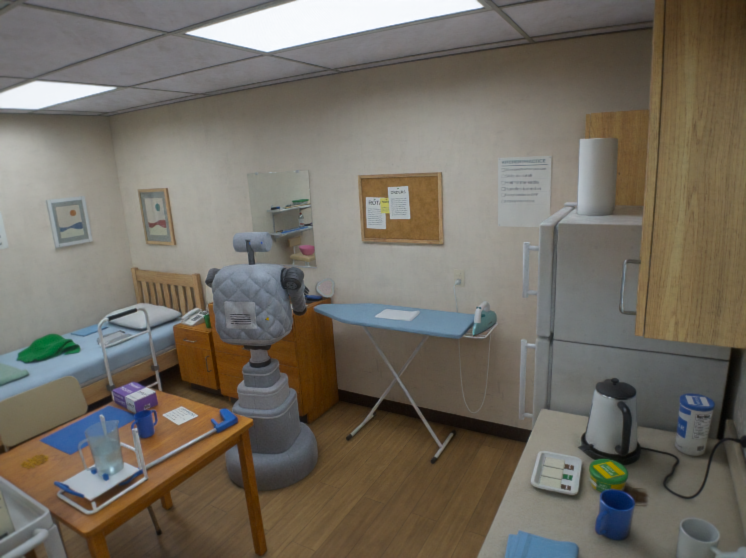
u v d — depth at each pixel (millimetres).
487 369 2989
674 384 1554
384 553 2256
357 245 3363
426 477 2802
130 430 2071
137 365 3766
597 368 1669
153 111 4066
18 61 2150
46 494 1648
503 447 3048
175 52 2278
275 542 2356
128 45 2074
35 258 3924
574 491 1292
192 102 3814
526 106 2601
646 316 1088
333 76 3137
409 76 2885
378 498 2645
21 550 1260
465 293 3049
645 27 2220
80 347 3736
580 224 1585
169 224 4267
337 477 2847
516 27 2167
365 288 3417
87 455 1888
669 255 1035
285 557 2258
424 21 2007
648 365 1582
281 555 2271
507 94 2634
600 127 2039
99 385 3491
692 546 1002
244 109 3568
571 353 1702
